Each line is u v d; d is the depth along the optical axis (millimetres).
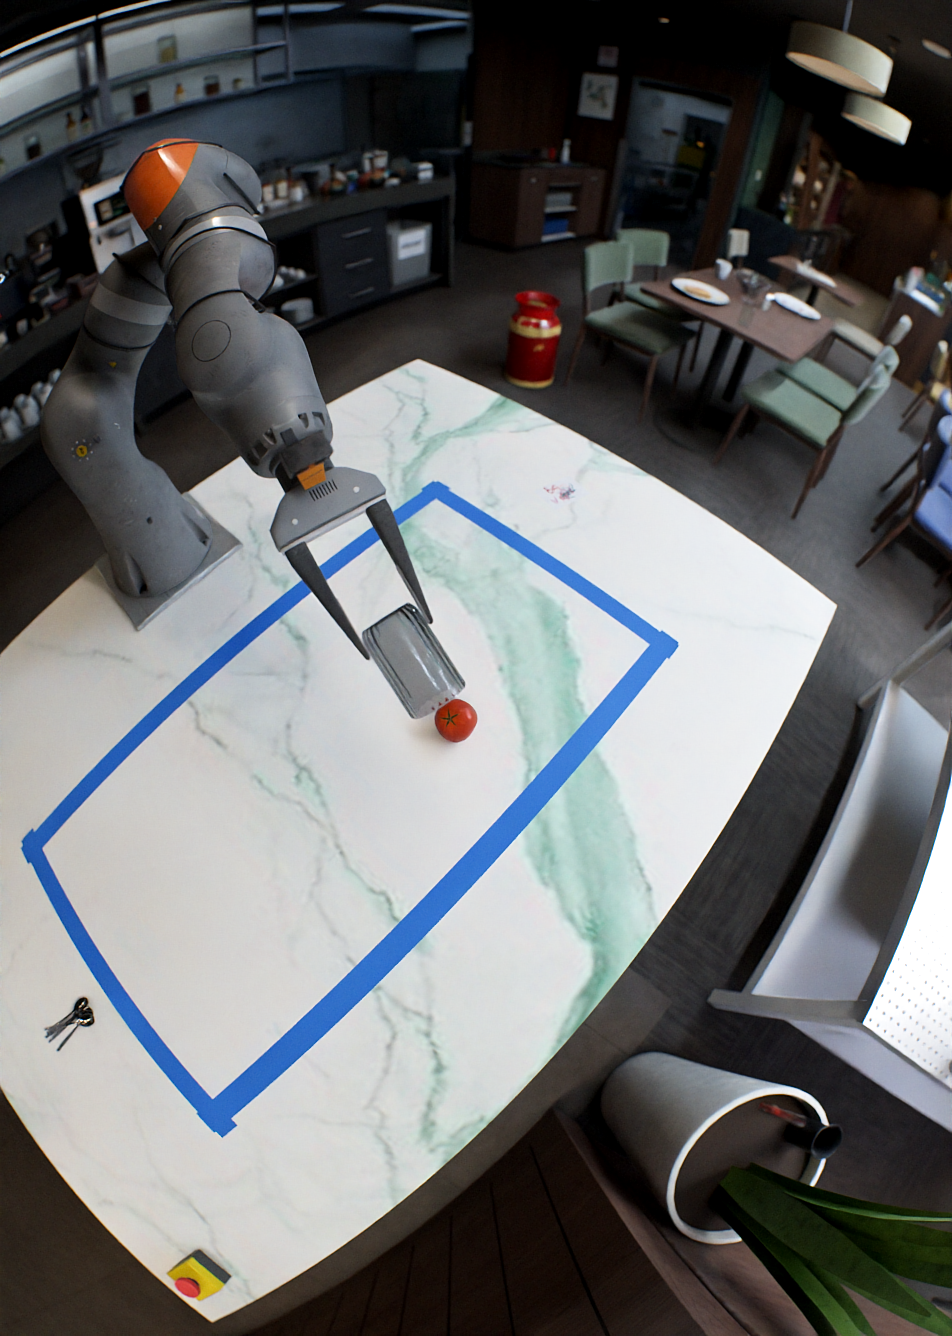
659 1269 339
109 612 889
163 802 726
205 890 670
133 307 488
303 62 1950
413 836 732
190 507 905
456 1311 448
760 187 3159
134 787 732
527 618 914
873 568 2062
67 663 830
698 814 761
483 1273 540
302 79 2606
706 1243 506
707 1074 818
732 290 1925
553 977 646
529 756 796
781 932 1139
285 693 826
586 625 913
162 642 861
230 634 874
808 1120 587
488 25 1791
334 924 666
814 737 1631
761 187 3170
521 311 2170
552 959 658
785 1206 396
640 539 1021
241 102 2499
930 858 736
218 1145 486
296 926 660
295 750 782
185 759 762
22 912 605
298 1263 397
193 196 359
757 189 3156
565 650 887
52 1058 497
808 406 1874
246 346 381
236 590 920
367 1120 535
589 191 3625
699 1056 1154
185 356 379
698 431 2390
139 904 647
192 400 2449
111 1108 480
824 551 2076
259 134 2983
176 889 666
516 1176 856
